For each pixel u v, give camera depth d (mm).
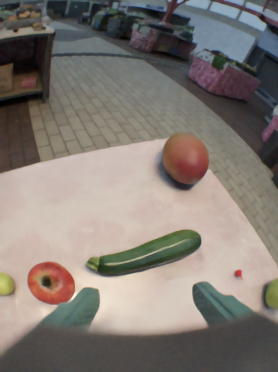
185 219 398
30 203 318
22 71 1867
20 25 1190
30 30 1100
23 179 342
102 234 328
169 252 292
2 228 271
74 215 333
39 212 314
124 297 270
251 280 345
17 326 185
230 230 416
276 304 271
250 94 4421
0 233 264
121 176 419
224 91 3790
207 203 446
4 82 1386
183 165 387
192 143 398
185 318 268
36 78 1748
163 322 257
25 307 210
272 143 2267
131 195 396
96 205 359
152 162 475
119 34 5632
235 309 64
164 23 4216
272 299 284
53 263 225
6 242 260
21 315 200
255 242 416
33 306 216
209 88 3674
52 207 328
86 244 308
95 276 279
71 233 311
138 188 412
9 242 262
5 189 315
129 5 11091
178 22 11716
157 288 293
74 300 90
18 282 230
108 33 5841
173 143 410
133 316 253
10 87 1480
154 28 4234
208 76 3524
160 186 434
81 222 329
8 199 306
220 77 3344
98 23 6295
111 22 5473
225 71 3203
